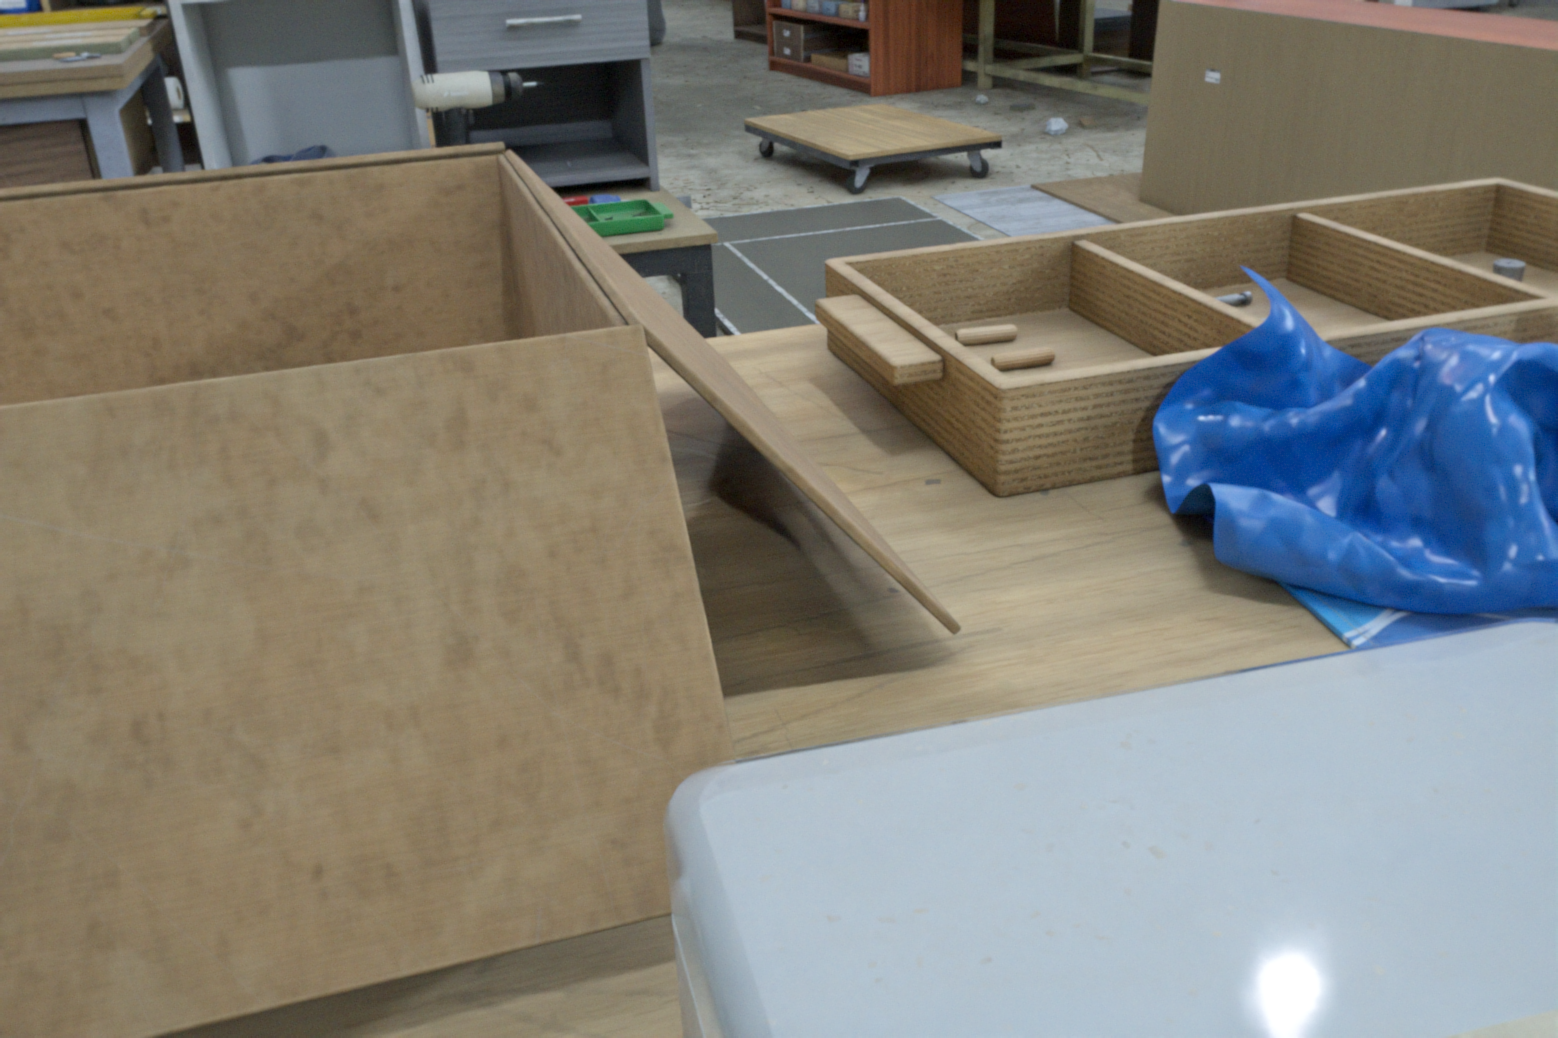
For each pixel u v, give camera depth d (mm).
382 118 2888
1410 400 472
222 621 297
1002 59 7695
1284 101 3636
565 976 304
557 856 298
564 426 324
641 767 307
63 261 544
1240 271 737
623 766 306
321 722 296
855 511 458
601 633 313
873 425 594
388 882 290
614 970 305
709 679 315
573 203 2634
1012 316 708
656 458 327
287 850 288
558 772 303
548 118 2986
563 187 2806
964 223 4270
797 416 607
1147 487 524
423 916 290
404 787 296
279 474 308
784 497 530
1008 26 7581
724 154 5478
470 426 320
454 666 305
